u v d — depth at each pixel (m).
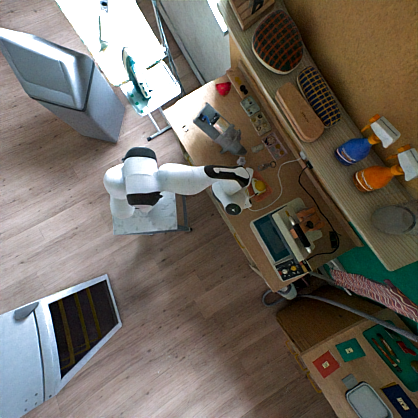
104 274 2.343
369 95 0.880
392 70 0.795
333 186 0.963
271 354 2.243
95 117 1.999
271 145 1.501
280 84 1.006
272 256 1.353
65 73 1.670
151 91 1.524
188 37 2.184
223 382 2.233
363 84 0.880
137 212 1.433
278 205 1.482
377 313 1.546
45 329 1.474
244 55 1.023
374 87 0.854
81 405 2.253
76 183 2.429
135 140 2.455
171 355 2.263
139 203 0.843
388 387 1.496
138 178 0.836
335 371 1.508
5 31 1.662
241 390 2.225
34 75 1.726
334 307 1.834
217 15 1.467
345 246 1.451
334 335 1.538
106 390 2.255
